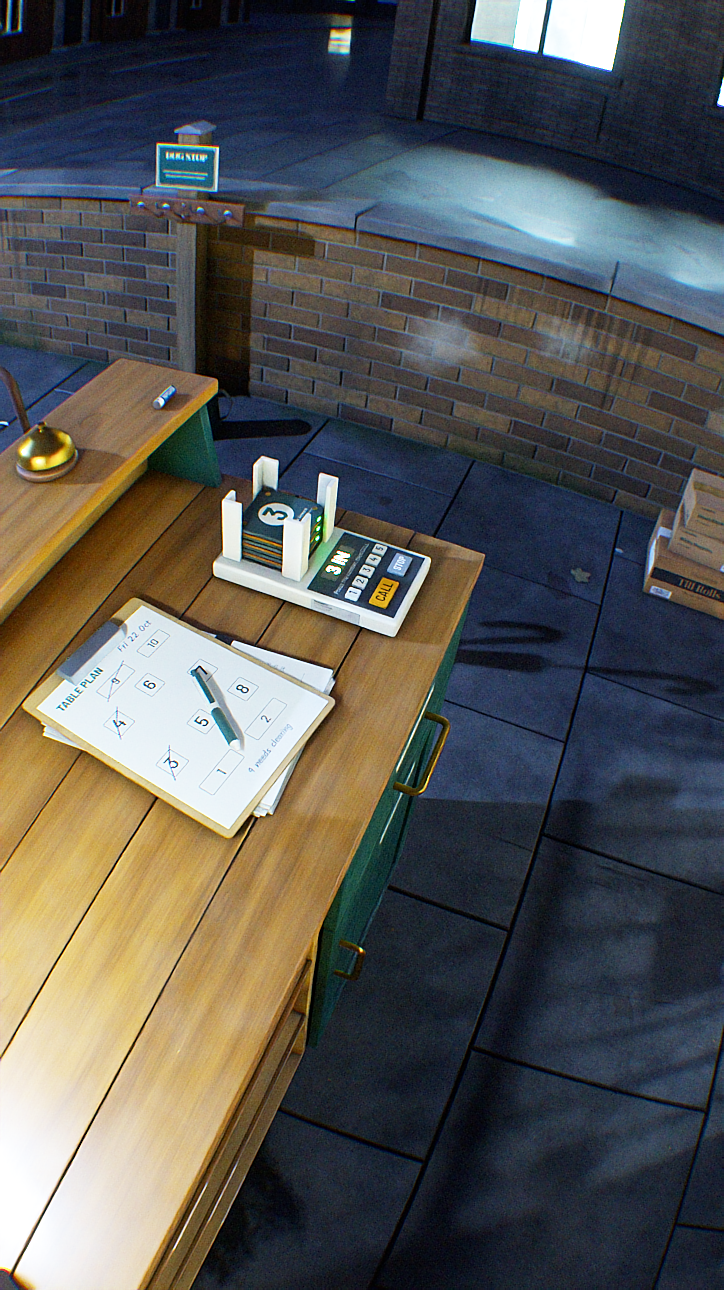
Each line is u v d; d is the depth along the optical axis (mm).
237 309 2960
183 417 1110
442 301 2663
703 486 2464
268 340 3019
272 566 1111
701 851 2011
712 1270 1244
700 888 1940
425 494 2891
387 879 1699
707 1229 1324
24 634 1027
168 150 2400
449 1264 1277
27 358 3374
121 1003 726
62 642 1025
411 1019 1659
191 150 2380
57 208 2836
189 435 1208
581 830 2029
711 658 2499
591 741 2226
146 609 1058
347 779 936
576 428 2826
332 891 840
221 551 1169
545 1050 1628
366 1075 1562
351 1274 1250
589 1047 1637
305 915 817
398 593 1102
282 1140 1444
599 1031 1664
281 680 1002
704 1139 1477
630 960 1790
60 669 959
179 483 1268
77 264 3022
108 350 3312
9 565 863
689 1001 1720
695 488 2448
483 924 1831
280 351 3038
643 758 2203
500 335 2682
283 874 846
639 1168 1434
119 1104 655
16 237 3003
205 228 2680
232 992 751
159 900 808
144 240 2850
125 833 855
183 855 847
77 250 2968
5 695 957
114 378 1153
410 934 1799
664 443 2725
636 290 2345
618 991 1734
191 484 1269
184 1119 655
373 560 1135
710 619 2625
